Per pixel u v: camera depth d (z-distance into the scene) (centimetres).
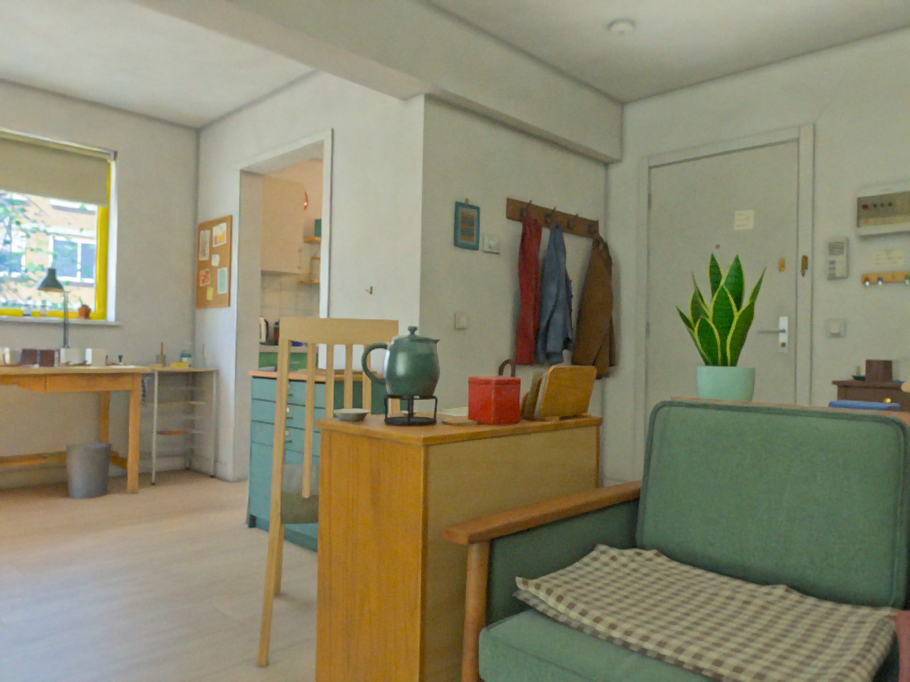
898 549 124.7
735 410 150.9
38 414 420.2
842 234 336.2
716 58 357.0
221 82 403.6
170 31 338.9
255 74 390.6
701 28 324.5
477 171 346.5
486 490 142.7
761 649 105.4
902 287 317.7
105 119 447.0
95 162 450.9
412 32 299.8
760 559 137.5
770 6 302.7
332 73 298.3
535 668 109.8
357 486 144.1
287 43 269.6
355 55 279.4
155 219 470.5
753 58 356.1
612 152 417.6
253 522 333.3
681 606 122.6
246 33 261.7
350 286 357.1
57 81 407.3
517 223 369.6
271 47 273.5
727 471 147.0
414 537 130.9
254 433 330.2
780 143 358.5
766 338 360.9
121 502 380.4
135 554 287.6
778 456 140.0
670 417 159.0
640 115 417.4
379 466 139.0
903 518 125.0
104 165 454.9
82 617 220.9
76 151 439.6
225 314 456.4
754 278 366.1
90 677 181.6
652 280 408.9
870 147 328.5
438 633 132.9
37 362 405.1
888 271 321.9
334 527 149.6
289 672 186.6
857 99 333.0
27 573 261.5
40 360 368.0
